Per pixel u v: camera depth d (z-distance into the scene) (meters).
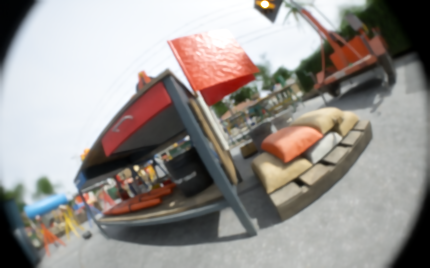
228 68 0.564
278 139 0.593
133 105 0.414
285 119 1.163
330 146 0.402
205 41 0.564
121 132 0.432
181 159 0.538
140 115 0.411
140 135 0.537
